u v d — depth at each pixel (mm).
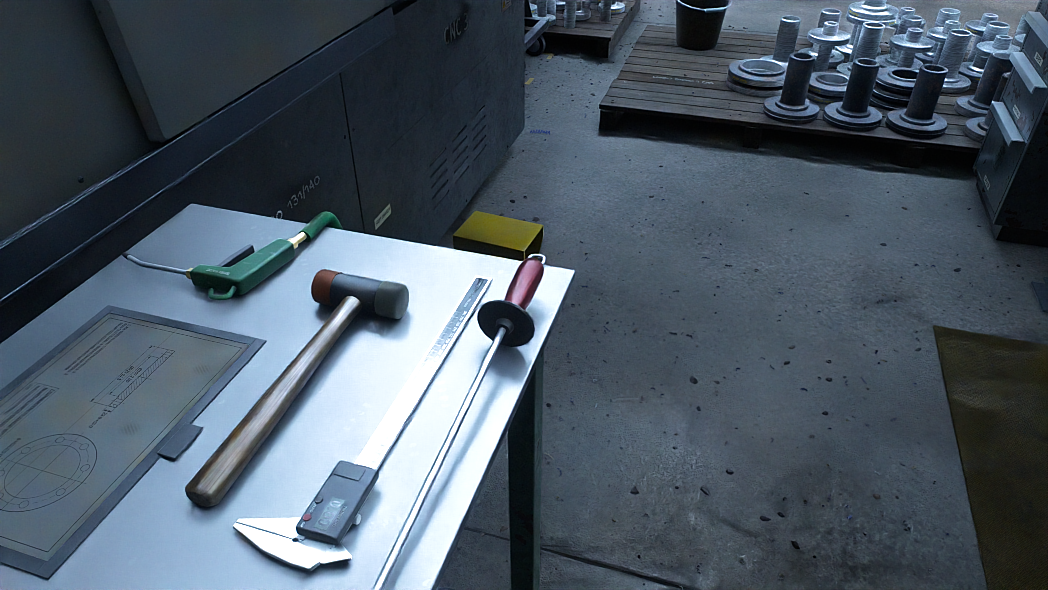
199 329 806
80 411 708
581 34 3849
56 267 979
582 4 4182
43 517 610
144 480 643
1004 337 2023
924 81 2746
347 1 1579
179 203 1185
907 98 2962
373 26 1677
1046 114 2163
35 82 980
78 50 1036
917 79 2774
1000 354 1966
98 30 1063
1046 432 1742
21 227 981
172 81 1144
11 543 590
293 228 981
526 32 3928
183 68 1163
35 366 759
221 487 617
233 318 826
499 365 761
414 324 816
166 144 1192
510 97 2744
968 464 1666
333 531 578
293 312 834
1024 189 2301
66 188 1038
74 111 1039
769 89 3138
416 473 648
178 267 908
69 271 1006
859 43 3246
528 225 2127
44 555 581
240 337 795
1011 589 1418
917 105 2799
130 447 671
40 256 956
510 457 1034
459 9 2135
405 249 938
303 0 1435
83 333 802
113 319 823
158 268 885
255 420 667
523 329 759
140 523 607
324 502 600
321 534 576
